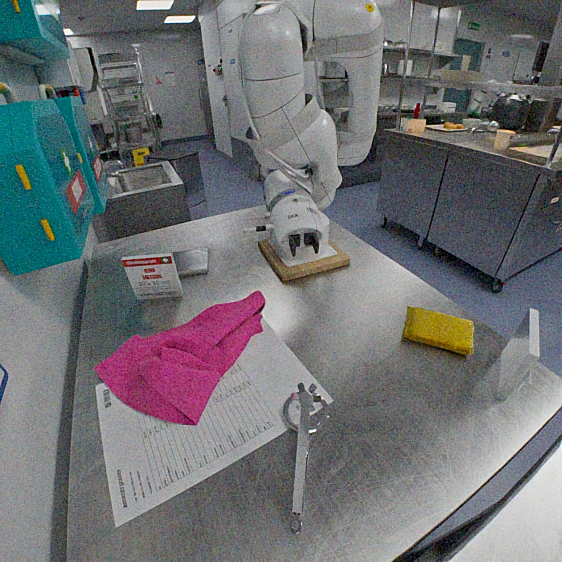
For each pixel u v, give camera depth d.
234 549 0.254
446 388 0.393
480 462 0.307
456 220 1.974
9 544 0.219
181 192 1.102
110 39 5.444
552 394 0.369
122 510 0.280
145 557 0.247
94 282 0.640
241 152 4.290
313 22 0.333
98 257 0.735
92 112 6.010
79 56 0.910
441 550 0.677
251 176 4.198
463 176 1.822
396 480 0.301
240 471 0.317
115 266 0.693
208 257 0.705
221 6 3.536
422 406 0.373
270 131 0.373
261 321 0.521
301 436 0.294
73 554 0.244
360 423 0.360
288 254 0.642
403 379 0.410
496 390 0.383
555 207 1.621
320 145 0.395
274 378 0.422
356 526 0.267
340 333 0.491
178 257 0.693
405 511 0.275
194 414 0.363
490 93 5.186
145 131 6.759
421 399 0.382
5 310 0.348
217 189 3.885
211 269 0.666
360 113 0.425
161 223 1.130
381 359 0.442
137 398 0.386
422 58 3.766
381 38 0.342
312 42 0.344
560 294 1.863
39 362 0.395
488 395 0.378
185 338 0.450
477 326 0.488
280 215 0.423
